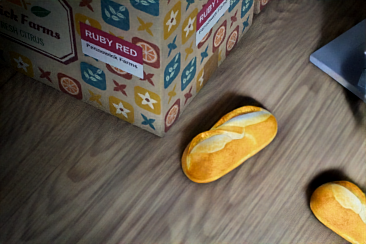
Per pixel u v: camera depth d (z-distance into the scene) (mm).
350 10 1445
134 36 1115
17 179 1190
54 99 1295
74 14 1152
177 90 1221
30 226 1136
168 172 1202
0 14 1249
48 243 1118
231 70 1342
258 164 1214
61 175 1196
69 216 1148
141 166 1209
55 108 1282
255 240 1126
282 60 1359
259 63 1353
